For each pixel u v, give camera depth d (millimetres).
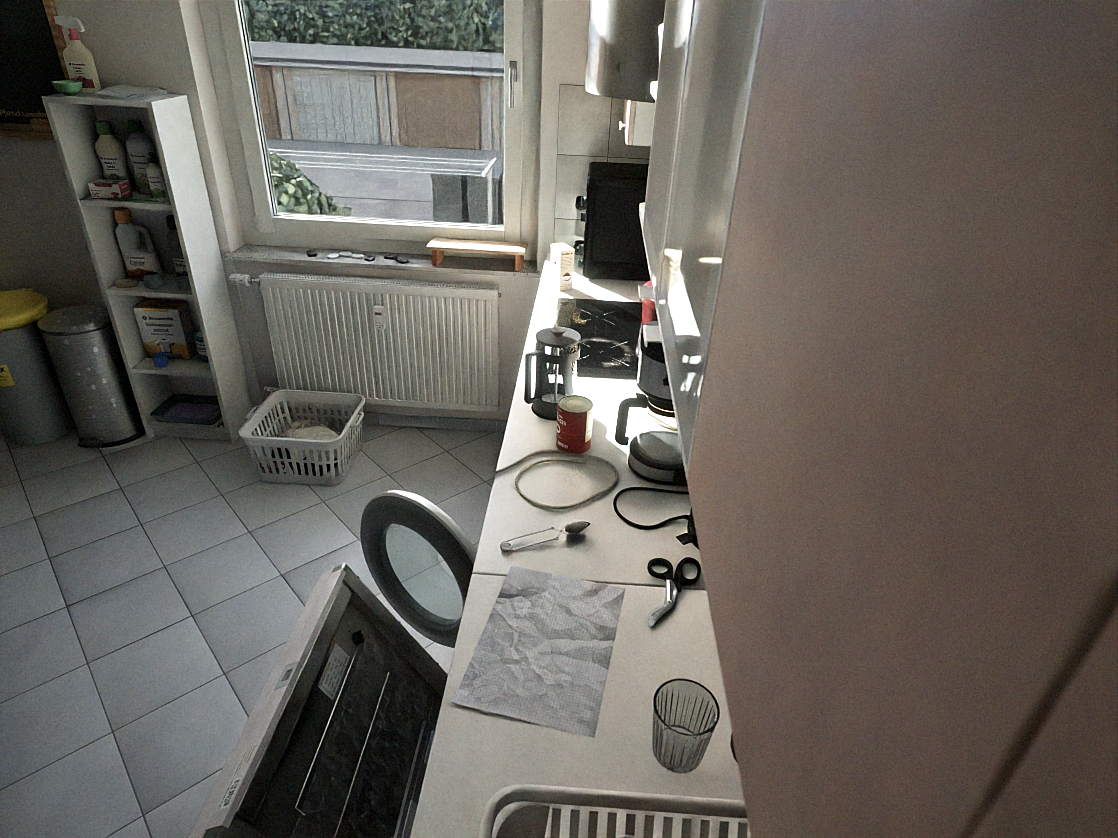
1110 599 126
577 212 2769
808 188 314
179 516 2692
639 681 1035
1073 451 137
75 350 2840
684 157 758
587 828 845
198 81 2624
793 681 292
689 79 757
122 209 2771
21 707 1950
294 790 1122
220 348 2982
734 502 419
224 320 3001
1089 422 133
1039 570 144
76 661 2091
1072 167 142
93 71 2529
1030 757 142
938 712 179
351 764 1251
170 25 2515
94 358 2887
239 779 1037
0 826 1672
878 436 225
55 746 1854
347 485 2908
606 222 2474
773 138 381
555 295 2433
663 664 1064
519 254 2834
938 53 201
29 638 2159
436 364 3032
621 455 1565
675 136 855
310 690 1238
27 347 2886
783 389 333
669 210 869
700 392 560
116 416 3038
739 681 381
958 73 189
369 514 1739
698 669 1058
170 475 2920
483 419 3293
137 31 2531
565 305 2341
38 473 2896
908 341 209
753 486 377
